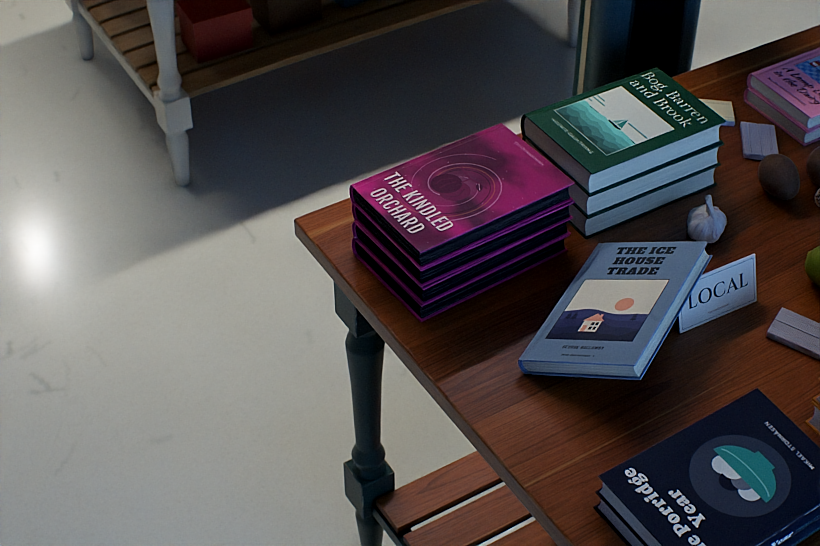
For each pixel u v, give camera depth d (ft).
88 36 11.254
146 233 9.692
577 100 6.010
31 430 8.269
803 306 5.570
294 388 8.572
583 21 7.624
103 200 9.976
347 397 8.518
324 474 8.051
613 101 6.009
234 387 8.573
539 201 5.524
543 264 5.757
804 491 4.573
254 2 10.414
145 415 8.383
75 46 11.601
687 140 5.889
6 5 12.188
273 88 11.065
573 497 4.822
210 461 8.113
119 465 8.075
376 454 6.935
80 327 8.964
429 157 5.669
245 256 9.508
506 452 4.982
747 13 12.092
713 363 5.322
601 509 4.756
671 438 4.766
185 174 10.015
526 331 5.456
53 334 8.912
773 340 5.419
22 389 8.530
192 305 9.133
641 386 5.230
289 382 8.610
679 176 5.992
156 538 7.669
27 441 8.200
